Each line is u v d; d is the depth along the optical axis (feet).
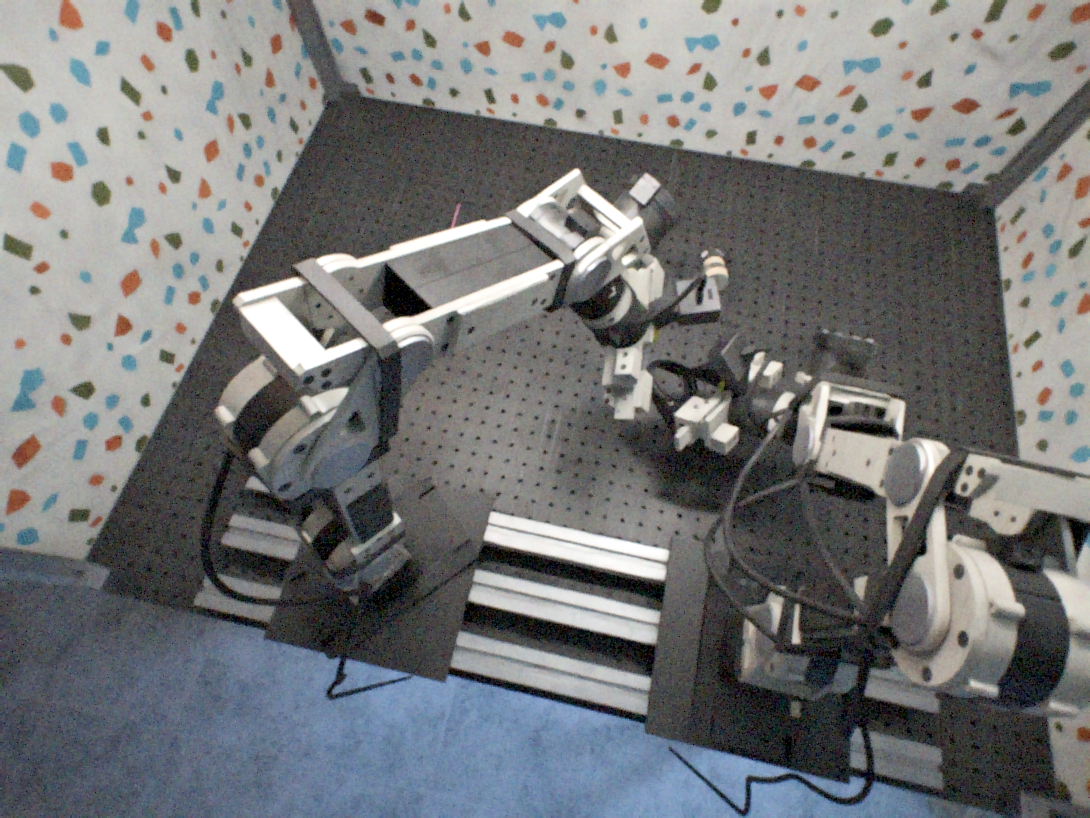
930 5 2.428
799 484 1.719
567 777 4.533
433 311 1.096
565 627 2.358
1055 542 1.044
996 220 3.138
